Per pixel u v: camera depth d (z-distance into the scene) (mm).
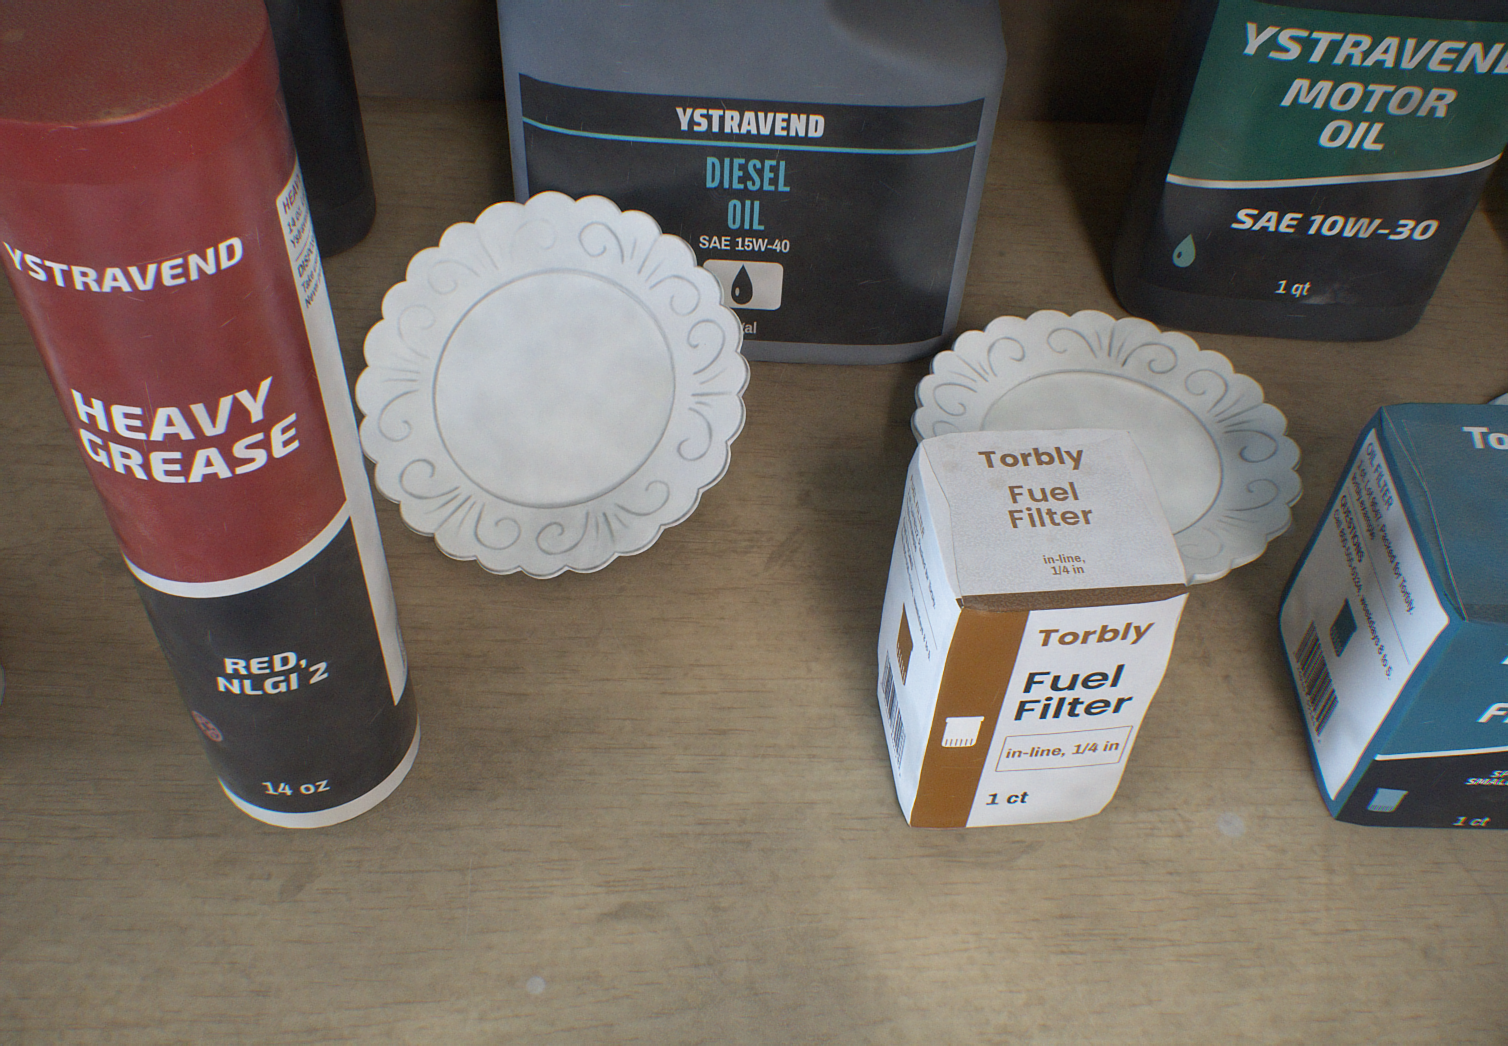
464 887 423
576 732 458
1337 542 446
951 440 399
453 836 433
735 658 479
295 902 418
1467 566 386
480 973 407
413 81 675
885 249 522
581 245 511
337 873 424
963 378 535
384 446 504
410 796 441
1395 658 407
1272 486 505
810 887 428
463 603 488
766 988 408
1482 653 383
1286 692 479
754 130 487
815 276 531
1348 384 574
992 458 395
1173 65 528
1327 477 541
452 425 510
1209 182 535
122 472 323
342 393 343
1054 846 439
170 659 386
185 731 453
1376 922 428
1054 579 369
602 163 499
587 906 421
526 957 410
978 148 501
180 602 355
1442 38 486
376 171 635
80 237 273
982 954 416
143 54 269
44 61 267
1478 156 521
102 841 428
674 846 434
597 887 425
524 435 506
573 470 501
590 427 503
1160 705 473
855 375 566
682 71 472
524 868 428
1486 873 439
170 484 322
